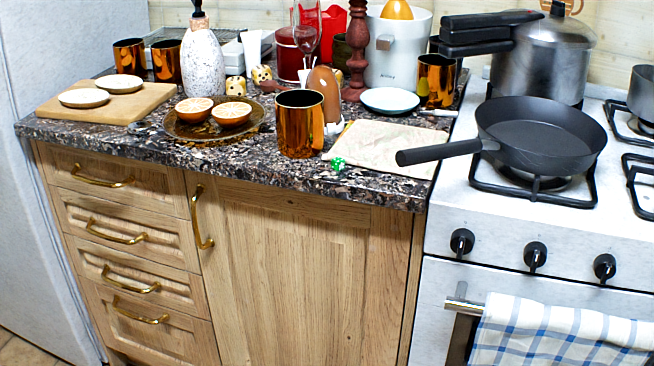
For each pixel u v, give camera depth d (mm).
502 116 921
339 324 1042
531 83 971
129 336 1373
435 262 835
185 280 1139
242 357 1216
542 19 958
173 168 981
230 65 1198
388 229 884
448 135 948
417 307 896
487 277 816
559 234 742
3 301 1487
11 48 1013
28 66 1076
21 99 1076
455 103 1088
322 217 918
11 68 1026
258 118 1025
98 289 1302
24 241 1225
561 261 762
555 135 879
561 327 731
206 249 1062
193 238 1059
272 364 1191
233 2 1409
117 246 1171
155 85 1146
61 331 1404
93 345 1462
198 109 974
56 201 1178
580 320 724
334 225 928
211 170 897
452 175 853
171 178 996
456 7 1221
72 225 1201
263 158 889
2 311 1536
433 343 928
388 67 1096
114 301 1265
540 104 918
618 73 1151
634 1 1051
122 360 1551
